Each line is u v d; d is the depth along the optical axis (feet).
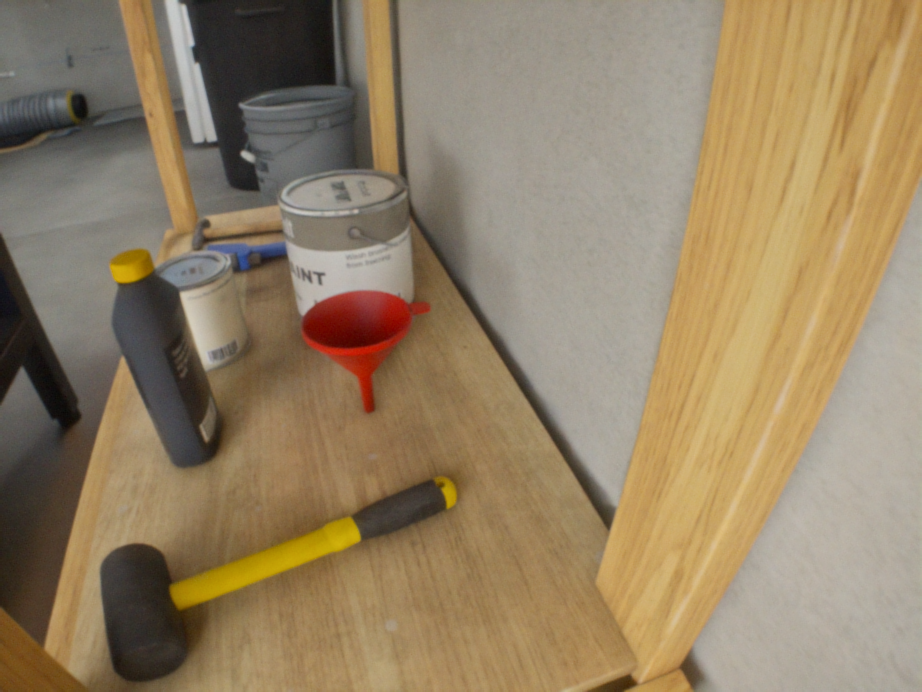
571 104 1.508
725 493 0.883
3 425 2.884
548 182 1.757
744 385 0.800
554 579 1.494
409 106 3.425
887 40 0.469
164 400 1.650
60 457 2.689
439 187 3.085
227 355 2.301
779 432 0.776
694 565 1.001
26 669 0.912
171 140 3.201
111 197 6.198
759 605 1.100
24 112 9.735
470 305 2.924
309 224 2.093
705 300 0.855
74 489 2.513
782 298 0.696
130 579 1.269
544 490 1.760
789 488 0.979
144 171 7.036
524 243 2.054
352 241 2.130
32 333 2.532
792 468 0.861
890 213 0.584
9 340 2.297
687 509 1.000
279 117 4.133
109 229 5.326
